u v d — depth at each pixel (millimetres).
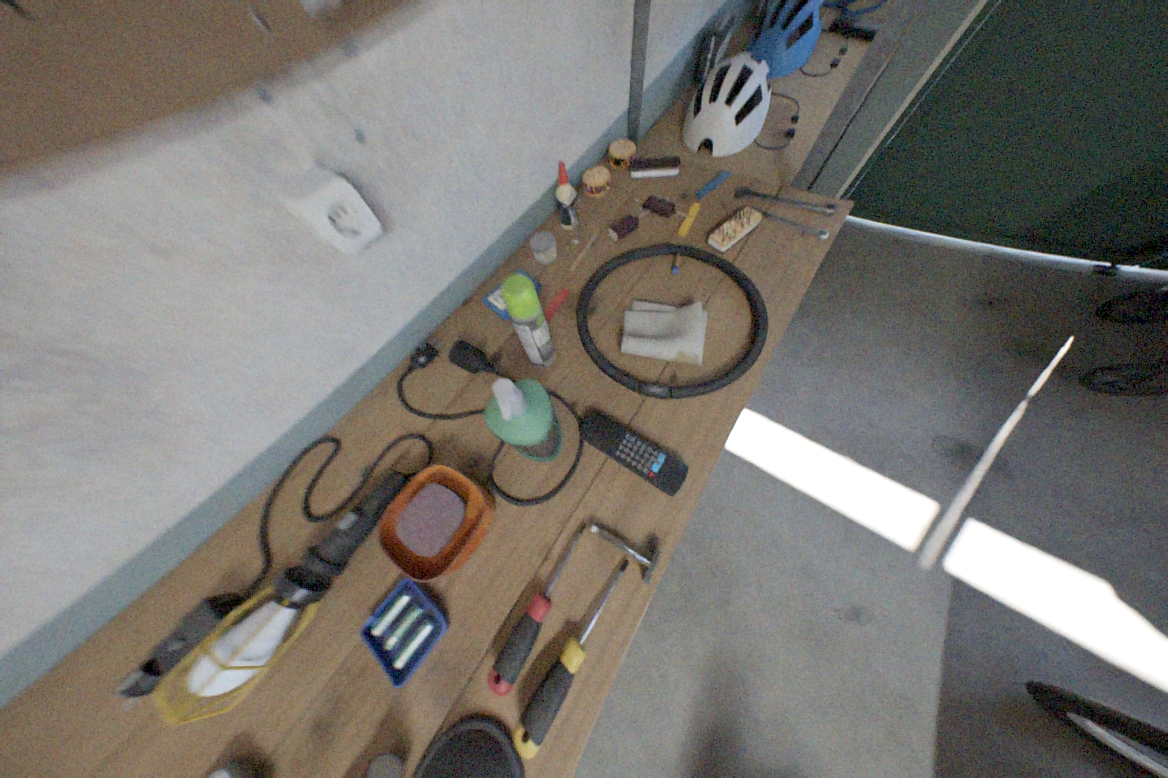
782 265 628
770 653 1076
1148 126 1334
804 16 924
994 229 1662
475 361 541
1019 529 1187
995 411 1360
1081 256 1601
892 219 1788
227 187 341
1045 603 1105
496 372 550
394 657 404
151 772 392
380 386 580
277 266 396
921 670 1047
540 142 636
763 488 1288
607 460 488
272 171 359
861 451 1324
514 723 371
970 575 1138
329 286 448
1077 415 1336
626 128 862
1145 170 1399
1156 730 799
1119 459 1267
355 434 542
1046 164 1466
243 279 379
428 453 517
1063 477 1249
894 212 1781
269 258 387
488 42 478
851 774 970
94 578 425
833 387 1451
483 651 400
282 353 443
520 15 501
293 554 469
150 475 407
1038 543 1169
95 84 265
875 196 1769
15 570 377
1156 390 1289
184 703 412
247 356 416
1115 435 1300
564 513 460
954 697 1023
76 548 399
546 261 680
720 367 543
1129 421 1318
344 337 497
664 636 1111
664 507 453
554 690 357
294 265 408
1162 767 931
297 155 368
